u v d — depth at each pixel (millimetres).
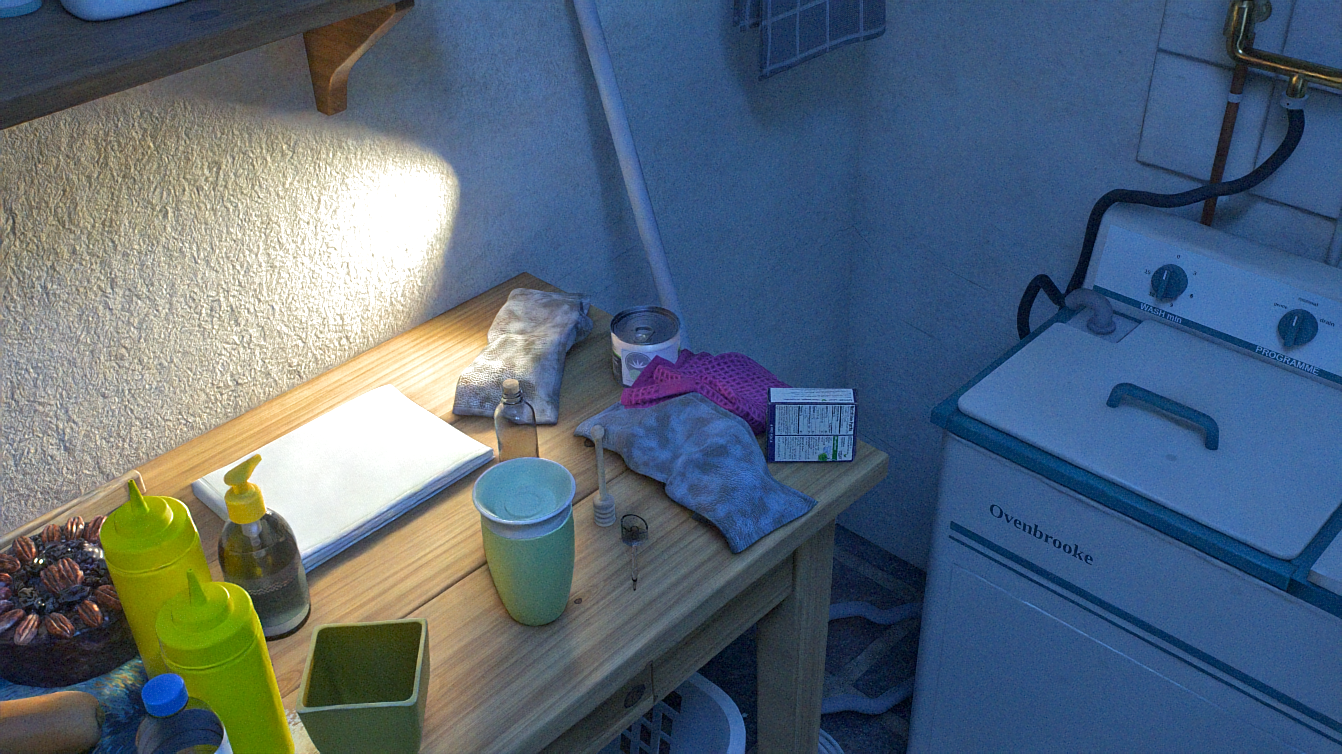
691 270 1889
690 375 1353
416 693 958
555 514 1052
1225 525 1356
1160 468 1433
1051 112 1822
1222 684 1426
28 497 1259
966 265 2042
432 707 1065
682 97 1732
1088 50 1743
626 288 1797
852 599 2363
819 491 1274
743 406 1306
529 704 1065
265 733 975
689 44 1702
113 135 1184
